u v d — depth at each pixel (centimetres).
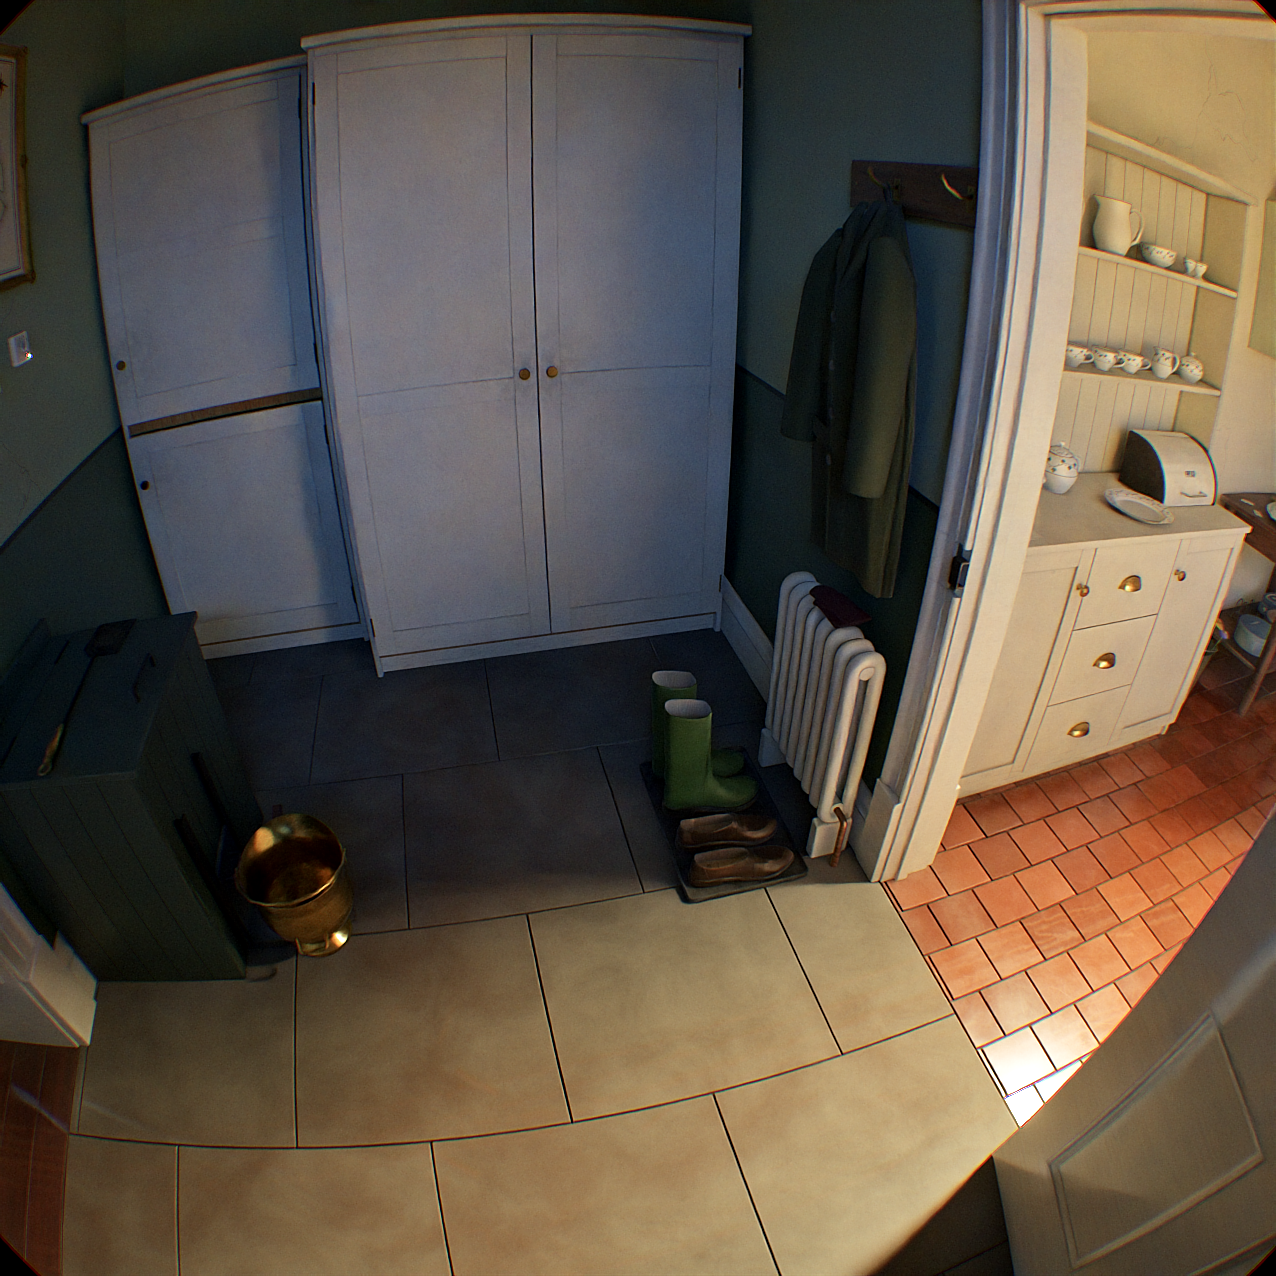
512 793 226.0
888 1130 135.9
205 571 257.3
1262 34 53.1
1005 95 98.4
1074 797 219.3
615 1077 150.4
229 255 202.3
